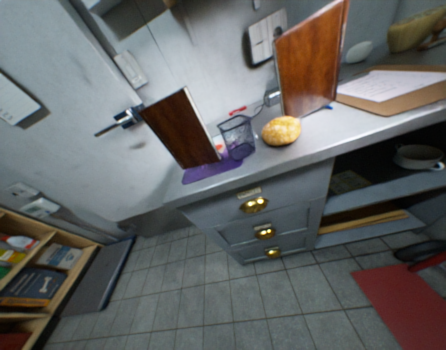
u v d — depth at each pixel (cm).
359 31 56.8
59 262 133.5
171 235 138.2
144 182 93.1
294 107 37.8
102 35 51.8
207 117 75.5
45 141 69.2
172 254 121.7
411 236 73.1
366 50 50.7
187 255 115.4
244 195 39.0
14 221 115.1
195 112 29.9
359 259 74.4
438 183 45.5
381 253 72.8
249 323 72.8
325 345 59.3
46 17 43.0
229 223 49.6
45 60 49.5
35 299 113.2
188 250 118.5
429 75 31.2
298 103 37.2
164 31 52.6
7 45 46.3
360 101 34.4
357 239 72.2
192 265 107.5
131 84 62.6
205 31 53.4
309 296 71.6
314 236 64.1
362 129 27.6
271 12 51.4
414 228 67.2
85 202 102.1
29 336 102.2
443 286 58.7
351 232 75.3
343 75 51.0
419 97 27.6
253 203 40.2
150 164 83.6
